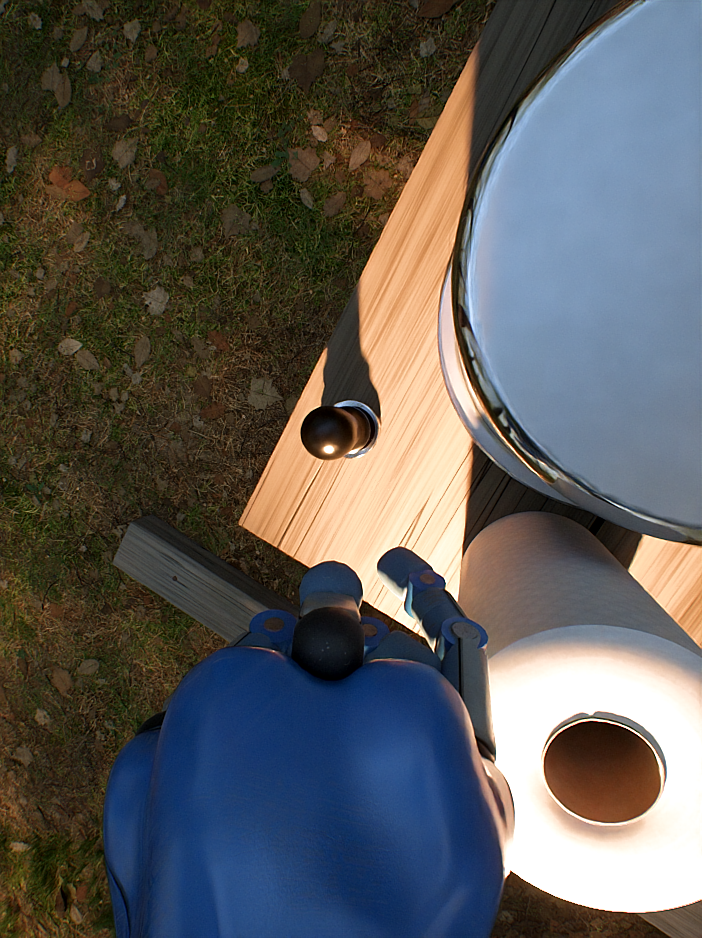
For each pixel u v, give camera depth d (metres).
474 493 0.433
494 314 0.248
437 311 0.425
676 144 0.223
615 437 0.241
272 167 1.231
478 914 0.096
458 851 0.099
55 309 1.414
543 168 0.237
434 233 0.420
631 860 0.207
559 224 0.237
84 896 1.601
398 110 1.151
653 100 0.224
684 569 0.402
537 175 0.237
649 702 0.200
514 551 0.325
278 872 0.088
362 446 0.427
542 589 0.249
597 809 0.215
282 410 1.288
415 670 0.118
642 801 0.208
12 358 1.462
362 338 0.442
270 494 0.477
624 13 0.223
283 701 0.109
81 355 1.407
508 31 0.392
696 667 0.194
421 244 0.423
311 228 1.225
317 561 0.473
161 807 0.099
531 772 0.213
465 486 0.435
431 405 0.434
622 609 0.219
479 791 0.110
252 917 0.085
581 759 0.245
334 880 0.089
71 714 1.542
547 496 0.416
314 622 0.124
